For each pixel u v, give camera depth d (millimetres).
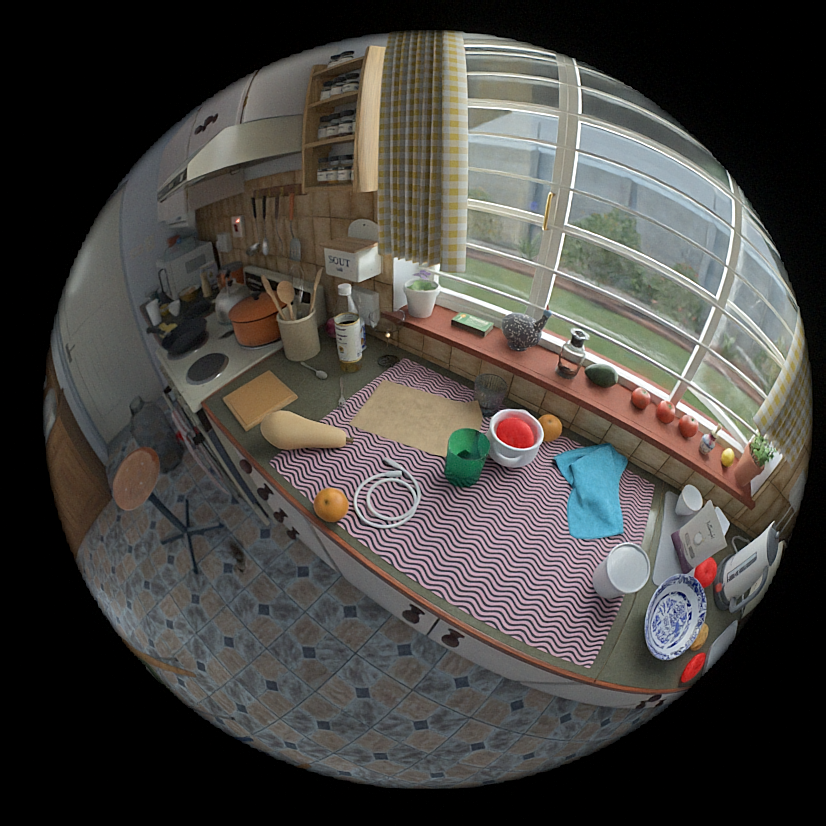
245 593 1190
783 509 387
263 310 987
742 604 283
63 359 887
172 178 490
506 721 814
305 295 1096
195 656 827
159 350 1049
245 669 885
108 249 991
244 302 1018
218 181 895
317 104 516
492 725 803
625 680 351
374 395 899
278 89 410
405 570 565
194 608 1043
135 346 1670
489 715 851
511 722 806
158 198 636
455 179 561
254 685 830
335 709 835
